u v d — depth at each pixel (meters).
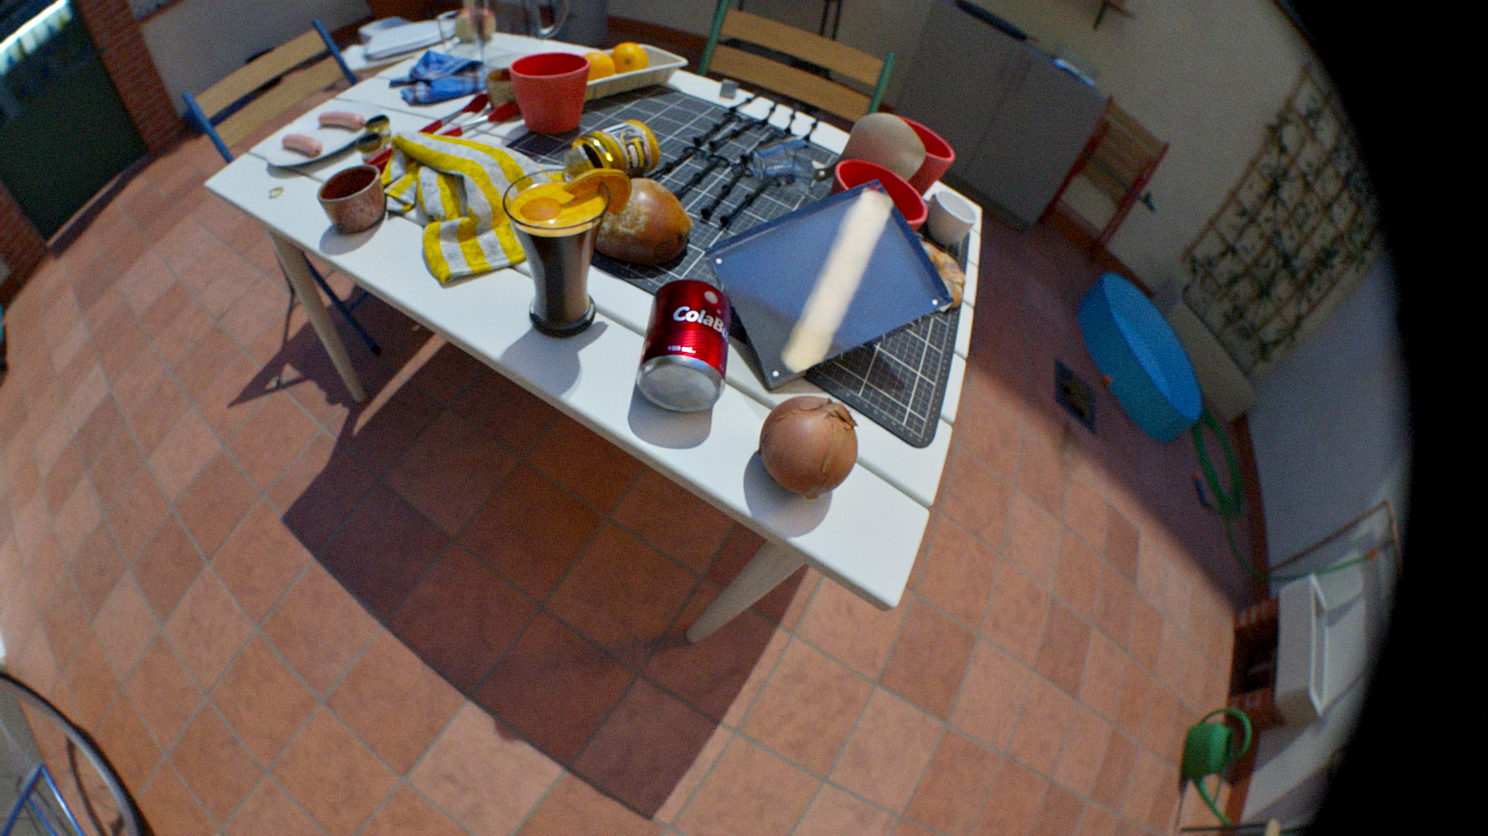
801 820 0.772
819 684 0.917
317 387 1.271
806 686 0.917
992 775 0.754
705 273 0.469
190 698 0.849
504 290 0.459
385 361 1.312
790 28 0.832
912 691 0.890
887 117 0.390
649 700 0.916
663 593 1.025
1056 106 1.175
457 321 0.441
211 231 1.677
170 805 0.697
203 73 2.189
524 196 0.345
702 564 1.055
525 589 1.027
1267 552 0.760
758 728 0.880
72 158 1.725
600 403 0.400
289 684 0.898
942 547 1.053
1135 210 1.369
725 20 0.886
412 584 1.026
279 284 1.480
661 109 0.646
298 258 0.804
